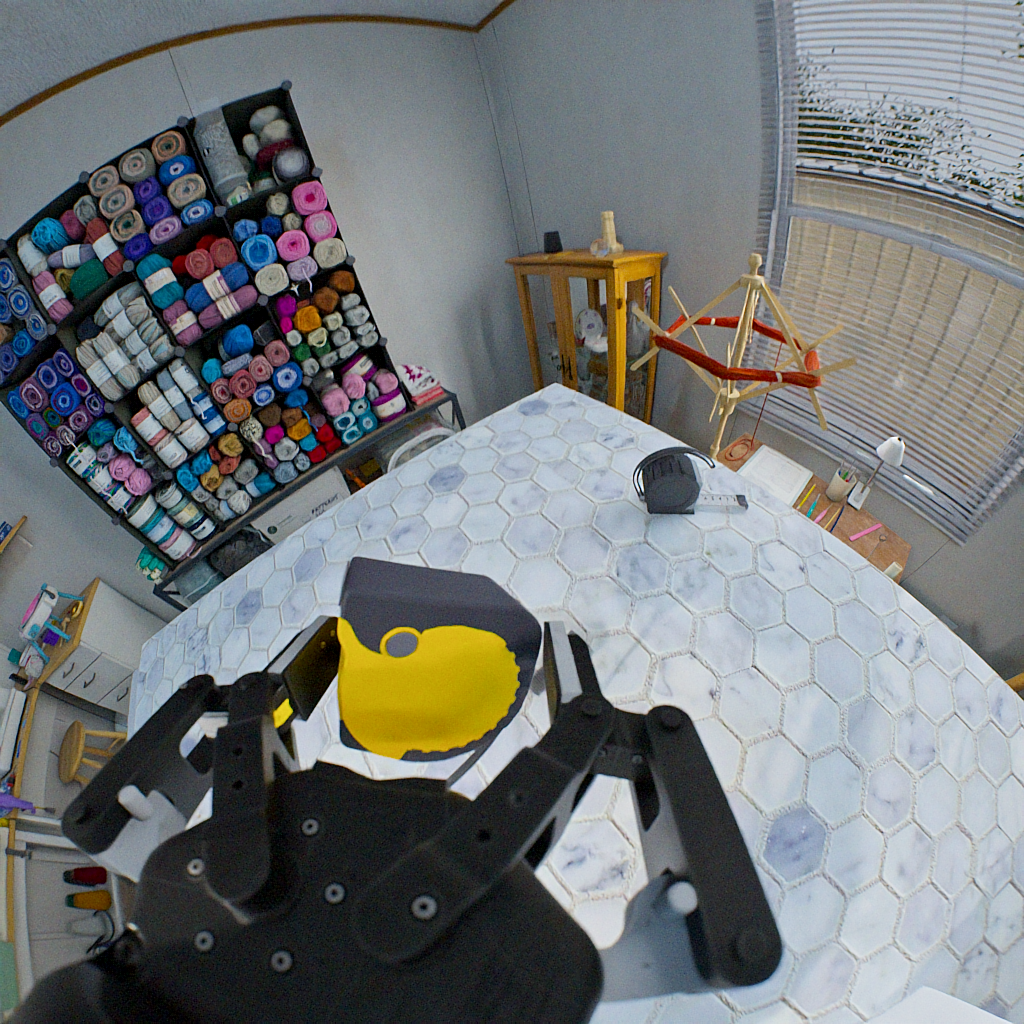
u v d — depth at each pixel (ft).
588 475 1.448
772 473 2.681
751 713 0.689
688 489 1.092
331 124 2.103
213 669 1.112
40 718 1.934
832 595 0.815
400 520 1.501
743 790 0.563
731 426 3.573
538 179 3.359
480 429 1.880
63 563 2.581
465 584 0.396
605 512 1.288
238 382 2.624
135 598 3.702
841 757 0.507
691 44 0.919
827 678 0.663
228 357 2.585
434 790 0.166
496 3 1.266
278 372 2.808
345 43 1.371
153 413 2.230
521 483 1.500
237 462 3.143
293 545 1.552
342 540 1.495
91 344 1.479
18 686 1.724
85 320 1.407
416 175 3.075
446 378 5.365
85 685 2.355
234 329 2.395
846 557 0.878
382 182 2.937
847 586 0.812
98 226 0.976
